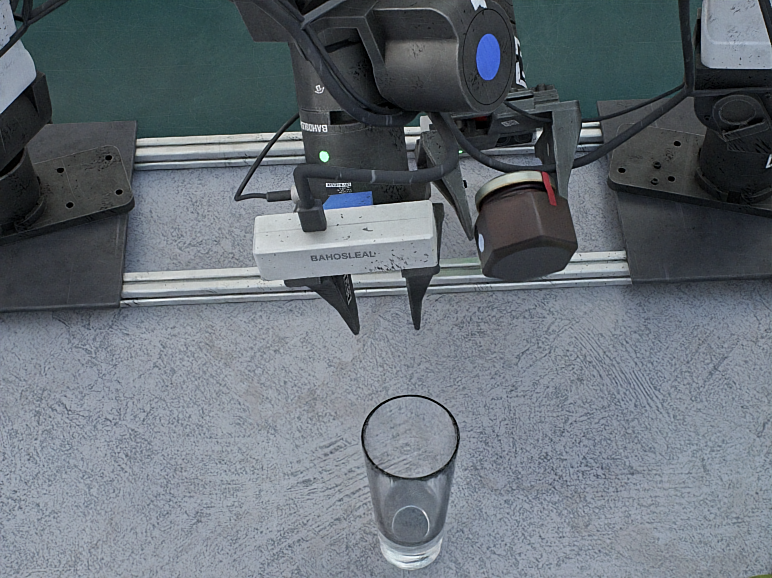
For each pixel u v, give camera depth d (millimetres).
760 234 1028
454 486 925
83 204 1043
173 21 1719
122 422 961
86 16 1704
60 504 920
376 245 643
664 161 1063
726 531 900
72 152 1092
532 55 1801
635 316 1013
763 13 803
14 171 989
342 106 659
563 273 1016
